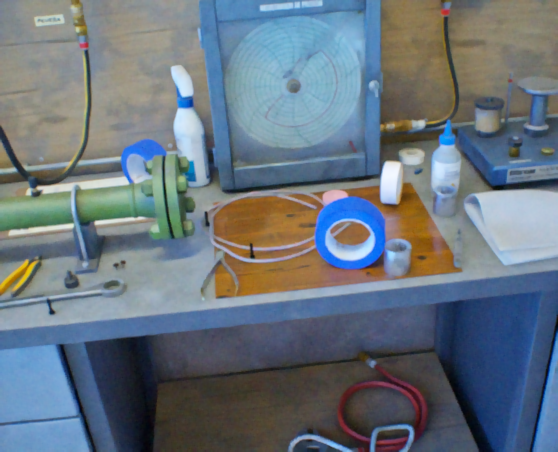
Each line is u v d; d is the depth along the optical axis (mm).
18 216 1162
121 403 1549
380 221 1101
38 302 1123
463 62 1502
